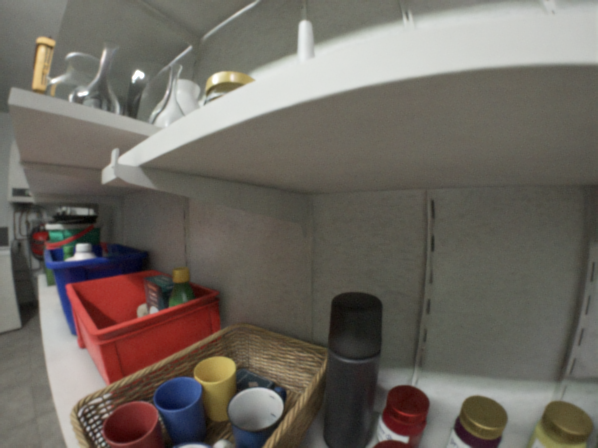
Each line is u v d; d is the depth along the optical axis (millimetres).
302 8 382
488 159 120
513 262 236
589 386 155
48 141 198
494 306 247
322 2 370
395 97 62
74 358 376
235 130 90
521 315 226
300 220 367
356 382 230
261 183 245
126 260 611
